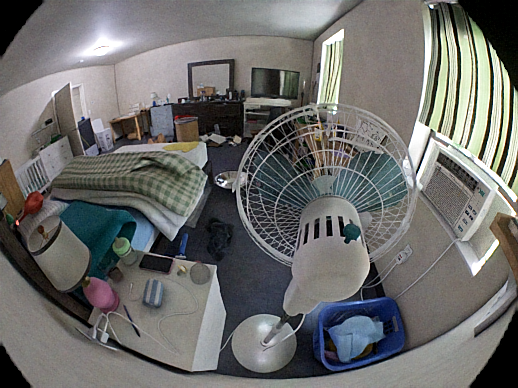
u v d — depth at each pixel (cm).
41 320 7.2
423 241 68.0
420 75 54.9
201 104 351.9
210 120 364.9
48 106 156.0
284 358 73.5
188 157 154.4
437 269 51.8
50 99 154.0
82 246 33.3
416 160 87.7
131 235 73.3
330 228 23.6
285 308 35.7
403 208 91.1
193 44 299.6
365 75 123.8
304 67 320.1
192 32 238.4
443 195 58.7
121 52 237.6
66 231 27.8
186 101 370.6
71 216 63.5
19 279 10.3
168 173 103.4
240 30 251.7
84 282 34.5
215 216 176.1
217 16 174.4
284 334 86.0
